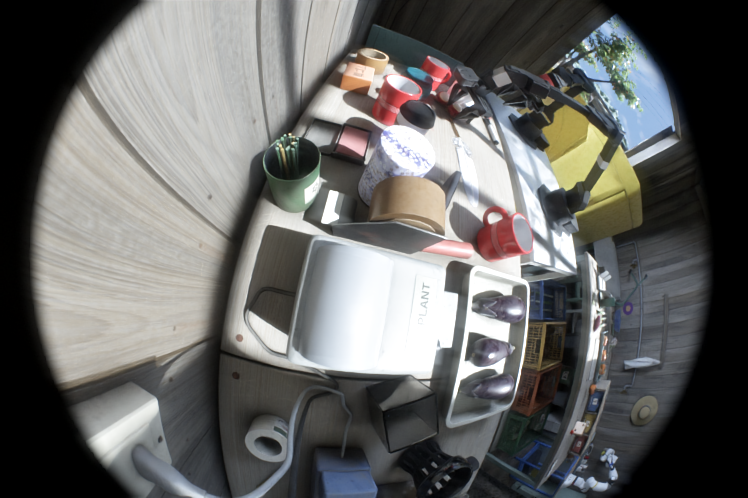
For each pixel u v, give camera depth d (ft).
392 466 0.742
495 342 0.937
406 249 0.963
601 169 0.916
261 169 0.875
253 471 0.513
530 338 3.630
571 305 6.356
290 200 0.781
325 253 0.546
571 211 1.482
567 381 4.488
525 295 1.182
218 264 0.662
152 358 0.259
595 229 3.085
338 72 1.253
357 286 0.504
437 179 1.244
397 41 1.373
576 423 1.627
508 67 0.825
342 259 0.520
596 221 2.755
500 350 0.914
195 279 0.501
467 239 1.210
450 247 1.025
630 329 2.893
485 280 1.169
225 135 0.463
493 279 1.167
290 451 0.309
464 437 0.907
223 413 0.584
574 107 0.712
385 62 1.266
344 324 0.476
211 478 0.317
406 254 1.048
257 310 0.772
